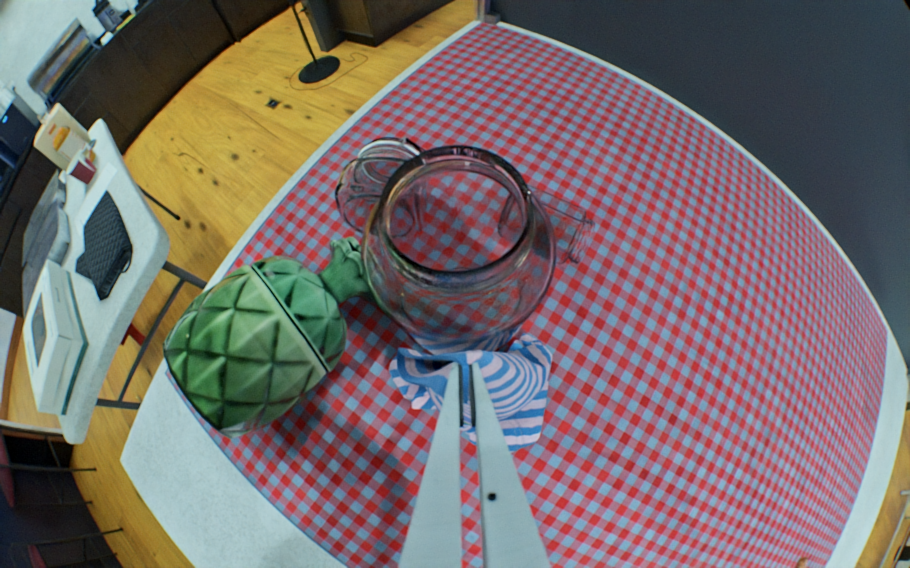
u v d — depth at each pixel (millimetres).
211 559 318
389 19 1518
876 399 273
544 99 538
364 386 403
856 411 287
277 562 324
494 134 514
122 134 1569
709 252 429
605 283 425
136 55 1273
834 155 300
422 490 85
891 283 272
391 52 1654
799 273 402
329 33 1611
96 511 860
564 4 507
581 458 358
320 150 529
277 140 1480
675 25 394
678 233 442
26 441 575
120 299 431
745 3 246
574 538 323
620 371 387
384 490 360
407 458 372
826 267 398
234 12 1707
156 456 374
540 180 480
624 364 390
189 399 234
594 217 456
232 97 1681
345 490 361
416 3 1566
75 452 977
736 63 362
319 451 378
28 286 406
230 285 281
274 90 1638
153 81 1554
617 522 324
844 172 297
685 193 464
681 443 348
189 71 1833
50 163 999
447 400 121
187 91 1832
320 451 378
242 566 318
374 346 418
